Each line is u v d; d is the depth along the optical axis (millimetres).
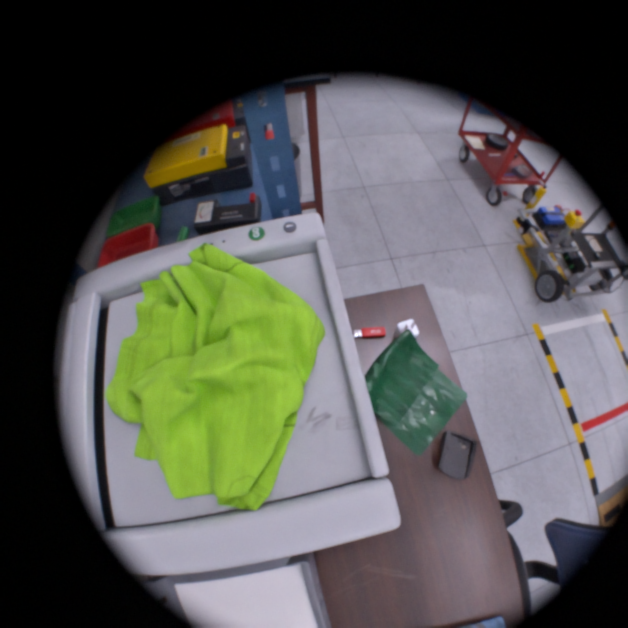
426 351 473
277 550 206
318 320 273
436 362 468
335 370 273
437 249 1465
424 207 1558
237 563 202
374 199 1558
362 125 1803
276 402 236
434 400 445
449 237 1497
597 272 1203
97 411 258
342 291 1359
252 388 246
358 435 256
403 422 433
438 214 1547
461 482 411
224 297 247
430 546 382
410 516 394
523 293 1411
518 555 656
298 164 1310
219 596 343
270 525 212
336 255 1422
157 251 285
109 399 239
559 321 1373
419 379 449
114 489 228
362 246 1447
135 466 236
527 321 1360
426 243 1474
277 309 245
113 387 239
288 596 350
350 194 1562
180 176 382
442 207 1567
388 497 223
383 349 470
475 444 410
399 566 373
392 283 1386
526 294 1411
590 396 1255
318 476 243
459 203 1587
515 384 1255
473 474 416
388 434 429
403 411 435
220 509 231
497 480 1124
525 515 1083
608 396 1260
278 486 239
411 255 1444
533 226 1303
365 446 239
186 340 266
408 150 1727
